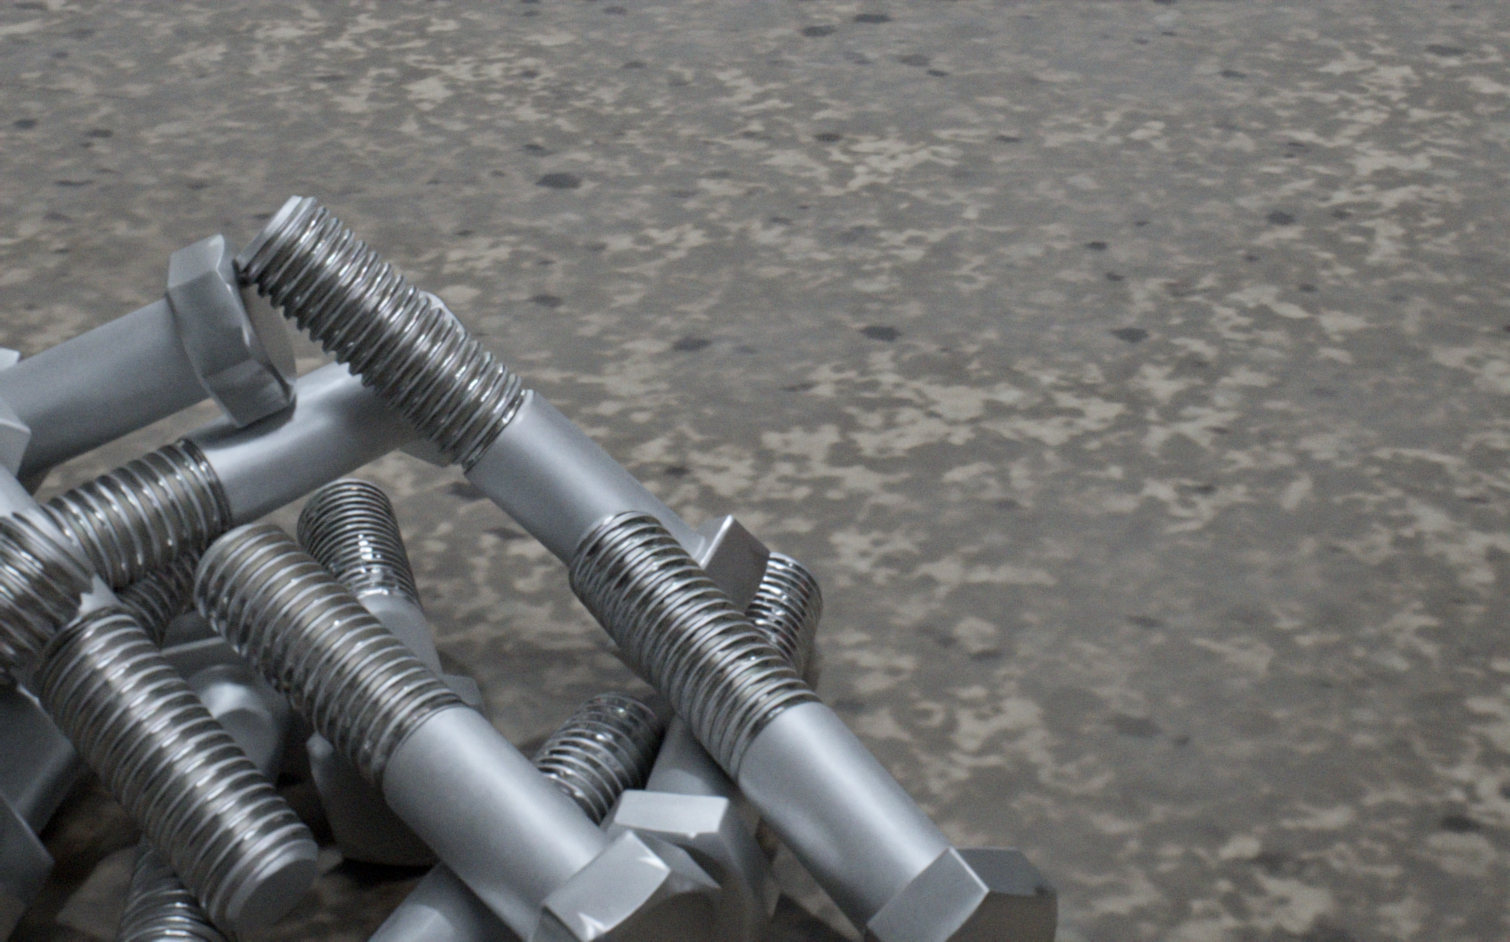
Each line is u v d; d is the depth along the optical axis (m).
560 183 0.532
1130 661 0.398
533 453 0.377
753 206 0.522
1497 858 0.362
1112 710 0.389
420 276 0.502
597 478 0.379
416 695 0.343
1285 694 0.391
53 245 0.515
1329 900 0.355
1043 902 0.328
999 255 0.504
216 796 0.335
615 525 0.368
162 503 0.376
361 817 0.358
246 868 0.331
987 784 0.376
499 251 0.509
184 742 0.340
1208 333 0.478
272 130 0.556
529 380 0.469
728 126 0.552
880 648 0.402
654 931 0.321
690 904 0.324
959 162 0.536
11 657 0.338
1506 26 0.586
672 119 0.556
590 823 0.332
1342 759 0.379
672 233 0.514
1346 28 0.587
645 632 0.360
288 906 0.338
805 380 0.467
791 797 0.340
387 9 0.607
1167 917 0.353
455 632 0.408
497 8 0.606
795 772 0.341
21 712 0.361
